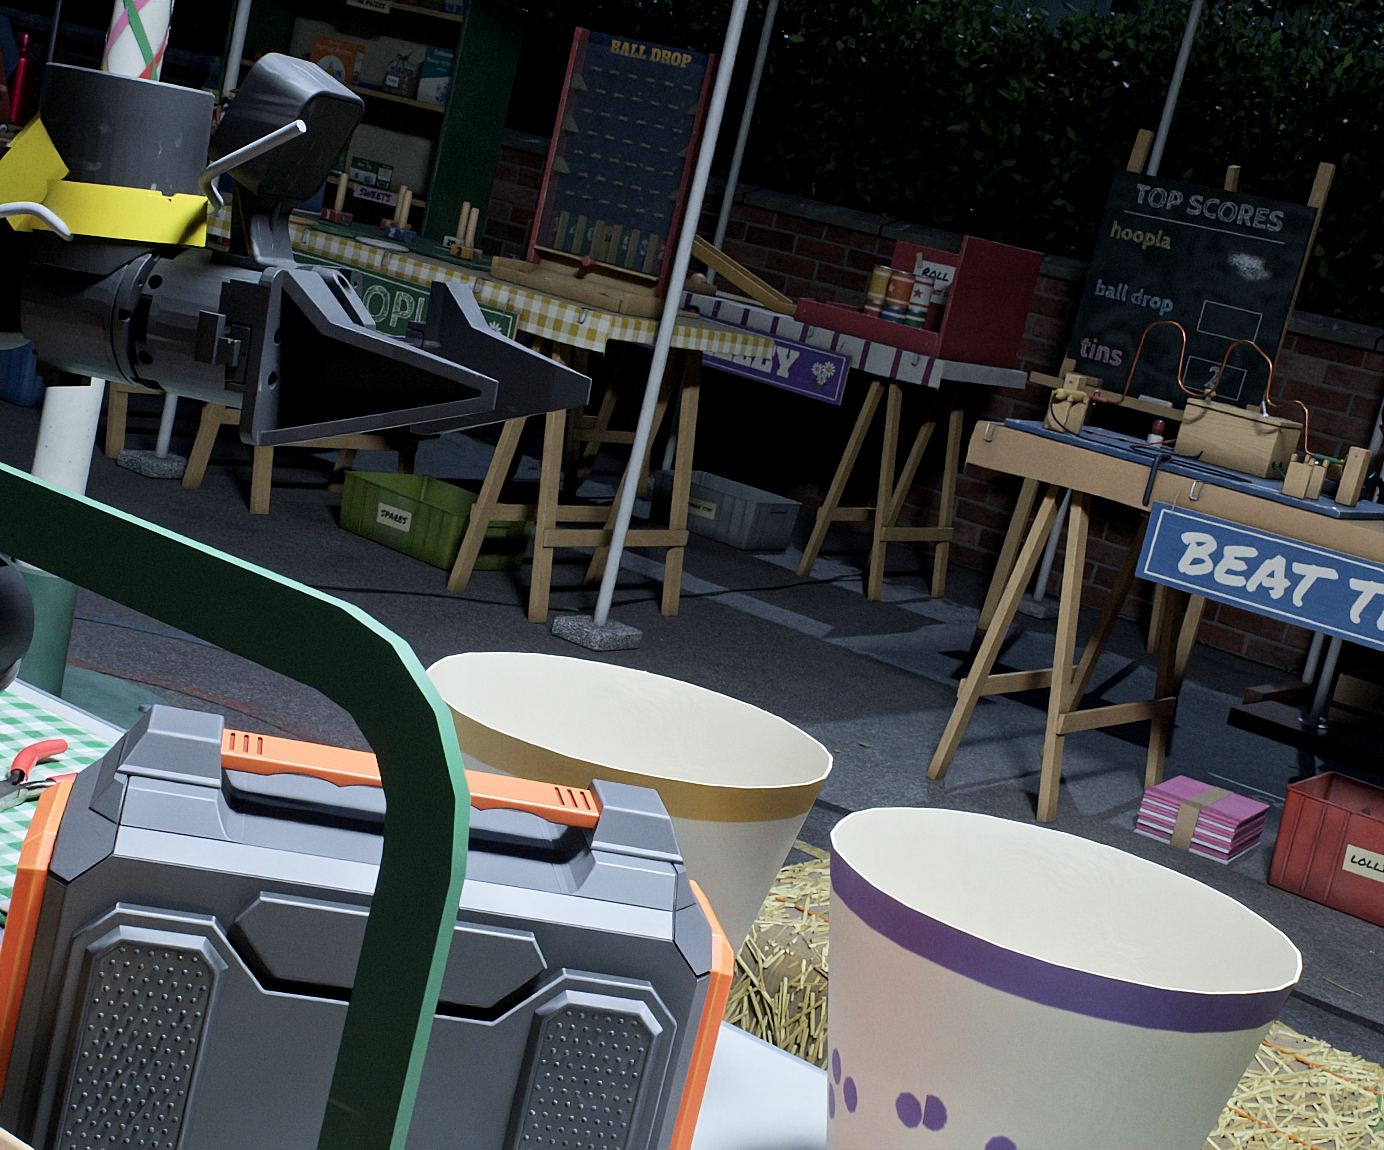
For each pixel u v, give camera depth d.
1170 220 6.197
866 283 7.870
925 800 4.335
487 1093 0.661
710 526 6.925
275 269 0.745
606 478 7.739
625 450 8.475
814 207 7.984
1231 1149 1.983
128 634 4.178
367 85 7.666
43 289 0.831
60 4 9.938
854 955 0.765
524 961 0.654
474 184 7.539
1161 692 4.808
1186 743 5.499
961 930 0.721
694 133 5.095
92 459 5.840
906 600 6.653
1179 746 5.442
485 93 7.456
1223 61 7.583
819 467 7.984
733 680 4.998
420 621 4.851
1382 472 5.795
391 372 0.764
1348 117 7.384
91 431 3.218
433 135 7.759
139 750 0.655
